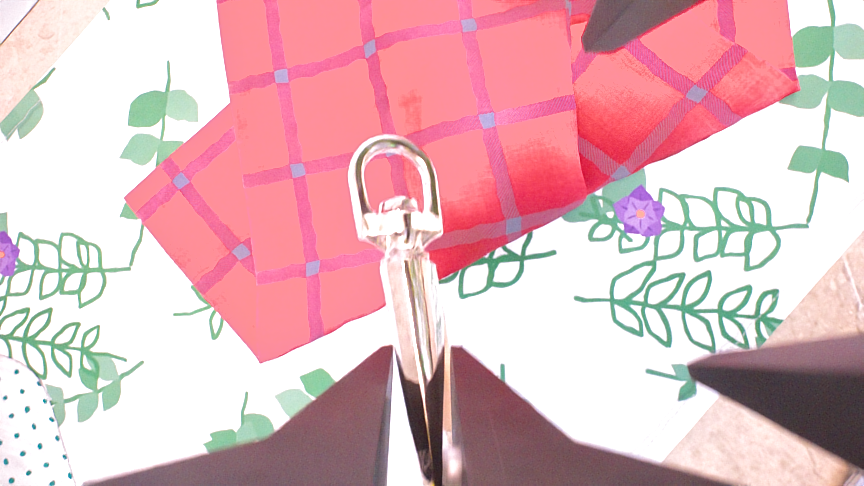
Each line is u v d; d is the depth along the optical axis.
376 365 0.118
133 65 0.343
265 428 0.315
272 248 0.321
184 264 0.327
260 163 0.326
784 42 0.300
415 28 0.308
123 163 0.338
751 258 0.294
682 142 0.293
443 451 0.092
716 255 0.296
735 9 0.304
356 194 0.122
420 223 0.123
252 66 0.332
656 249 0.300
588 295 0.301
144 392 0.325
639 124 0.296
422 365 0.113
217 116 0.333
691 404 0.291
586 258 0.303
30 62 0.352
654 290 0.298
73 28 0.350
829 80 0.297
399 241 0.121
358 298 0.305
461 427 0.093
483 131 0.295
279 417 0.315
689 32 0.297
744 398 0.076
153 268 0.330
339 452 0.085
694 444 0.290
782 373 0.069
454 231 0.299
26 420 0.329
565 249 0.305
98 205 0.337
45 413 0.328
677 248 0.298
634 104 0.299
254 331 0.319
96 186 0.339
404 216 0.121
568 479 0.079
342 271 0.312
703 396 0.291
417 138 0.306
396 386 0.309
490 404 0.101
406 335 0.114
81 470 0.325
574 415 0.297
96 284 0.333
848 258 0.289
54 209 0.340
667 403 0.292
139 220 0.334
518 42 0.305
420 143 0.305
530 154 0.295
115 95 0.342
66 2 0.352
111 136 0.340
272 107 0.328
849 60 0.297
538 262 0.306
